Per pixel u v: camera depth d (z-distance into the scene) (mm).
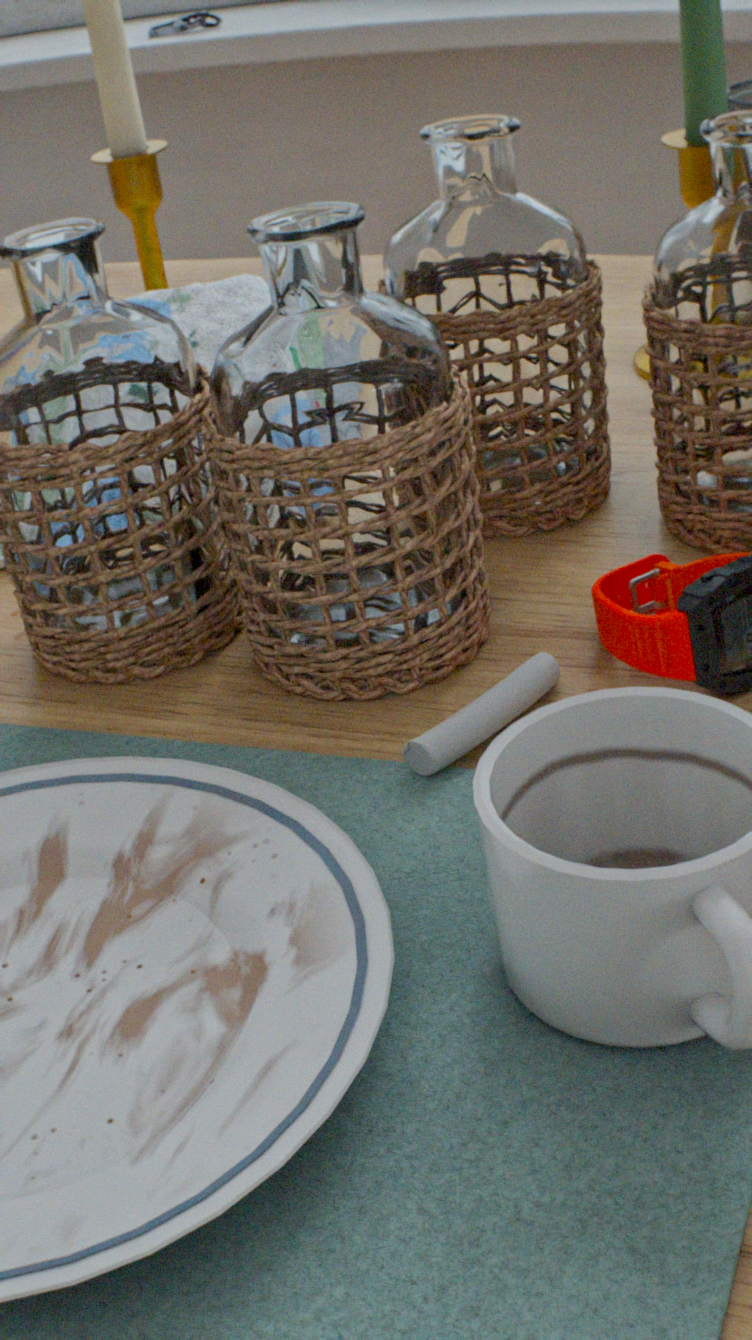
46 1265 328
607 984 366
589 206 1387
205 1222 333
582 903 352
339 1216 352
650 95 1300
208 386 540
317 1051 375
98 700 558
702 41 644
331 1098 359
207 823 459
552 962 371
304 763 503
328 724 525
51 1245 335
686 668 498
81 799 477
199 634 563
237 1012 405
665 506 604
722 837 415
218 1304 335
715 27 641
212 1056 394
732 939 335
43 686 571
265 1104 364
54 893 457
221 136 1473
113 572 535
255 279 734
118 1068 394
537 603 573
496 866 371
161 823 464
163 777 476
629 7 1133
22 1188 364
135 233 837
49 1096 389
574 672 532
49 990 422
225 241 1546
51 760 524
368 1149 368
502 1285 331
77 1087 391
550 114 1344
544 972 376
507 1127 368
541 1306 325
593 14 1136
